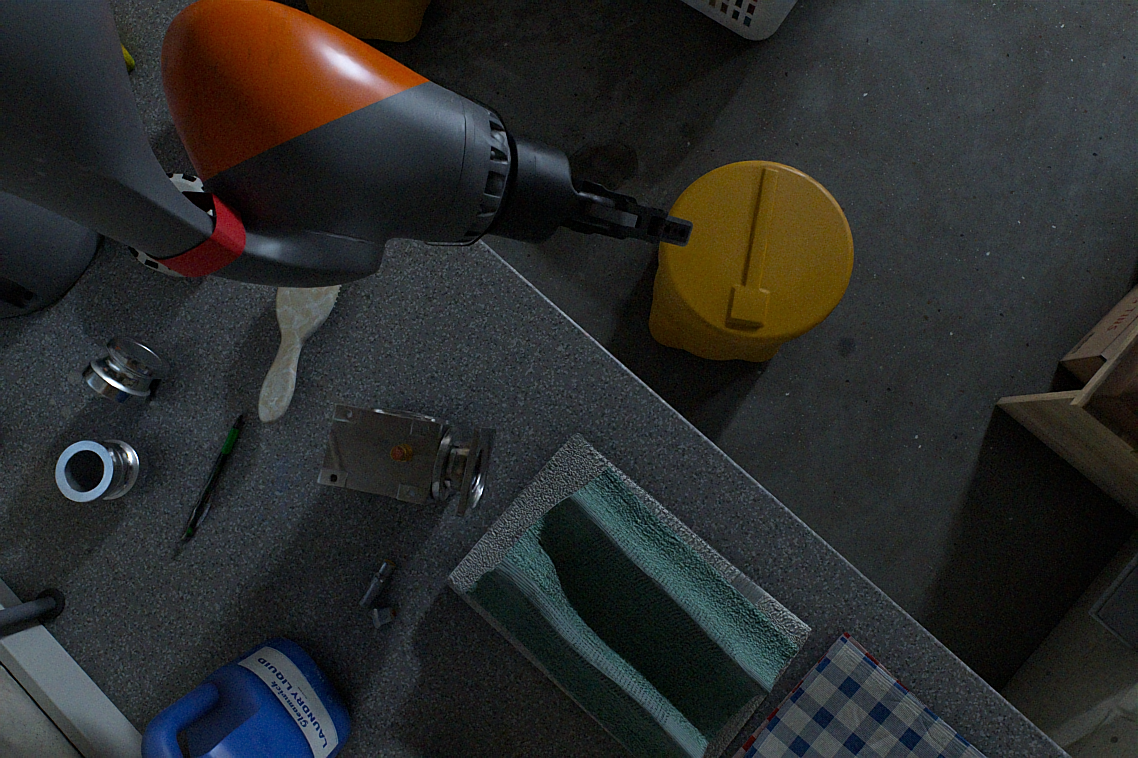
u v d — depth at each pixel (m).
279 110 0.342
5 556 0.694
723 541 0.647
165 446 0.697
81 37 0.253
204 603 0.674
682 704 0.603
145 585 0.681
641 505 0.631
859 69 1.626
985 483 1.489
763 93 1.635
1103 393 1.173
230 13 0.338
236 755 0.495
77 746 0.616
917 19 1.631
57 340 0.720
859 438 1.520
